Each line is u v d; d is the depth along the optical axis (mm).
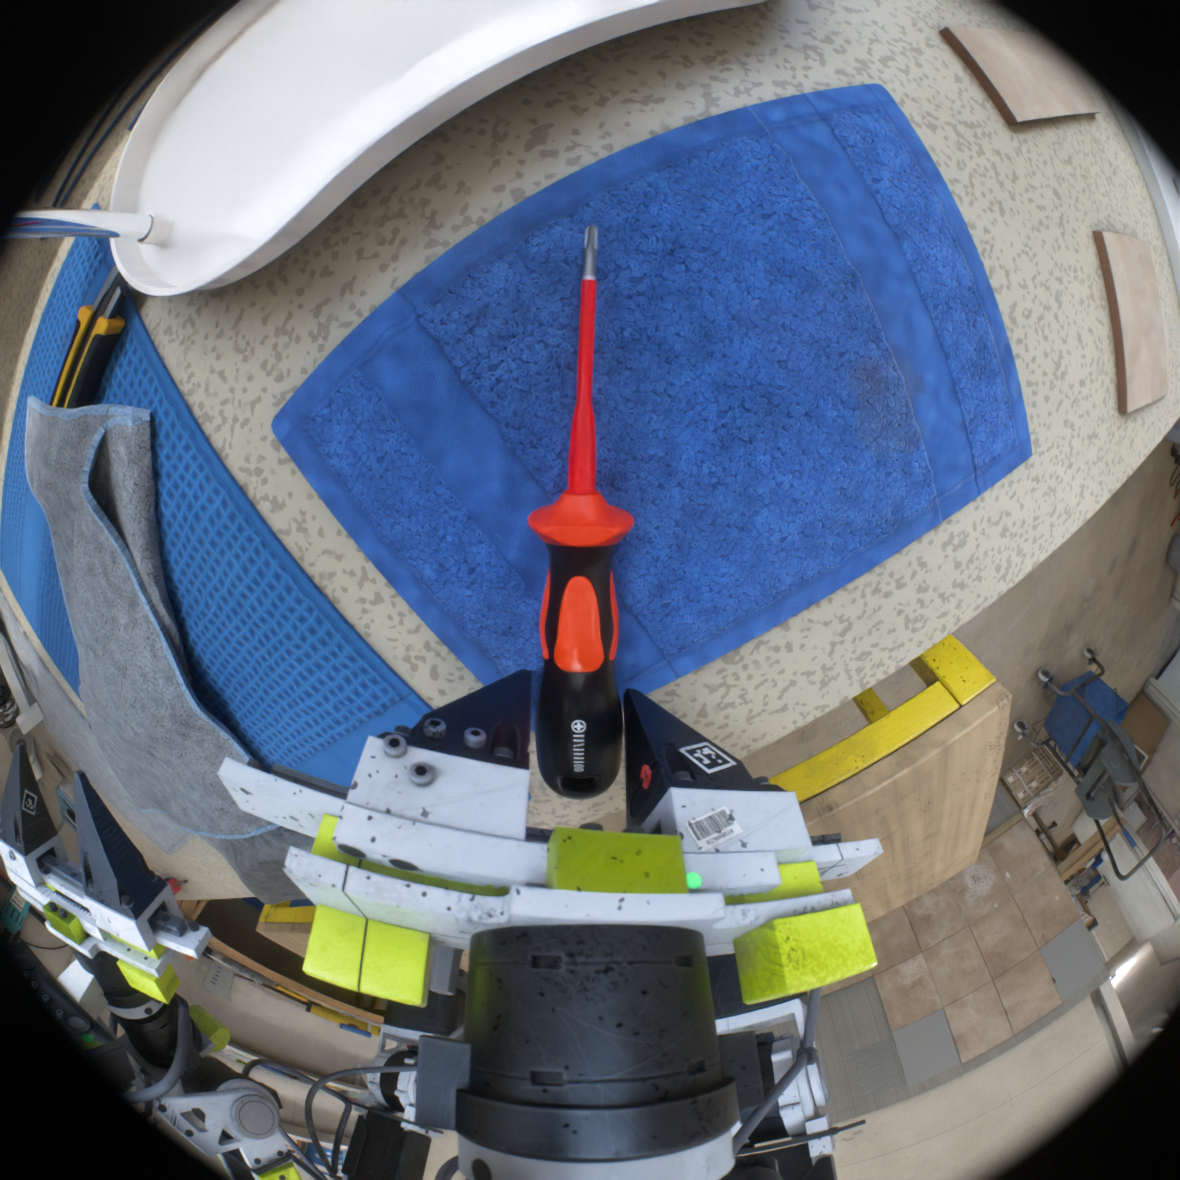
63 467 97
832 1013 1244
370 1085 201
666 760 133
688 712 197
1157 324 86
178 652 158
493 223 101
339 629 166
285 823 90
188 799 181
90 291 71
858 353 123
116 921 71
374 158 73
